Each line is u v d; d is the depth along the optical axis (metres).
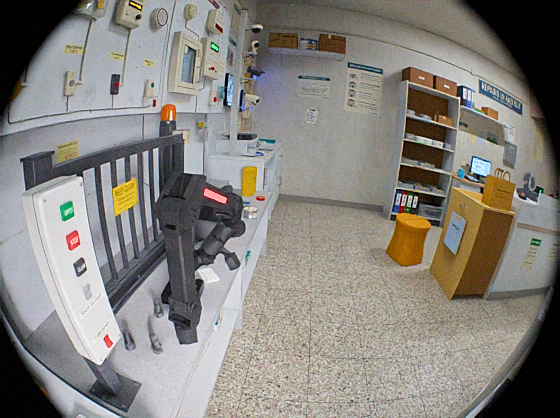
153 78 0.910
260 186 2.109
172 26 0.904
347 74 3.020
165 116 1.019
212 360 1.013
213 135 2.144
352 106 3.172
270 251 2.336
